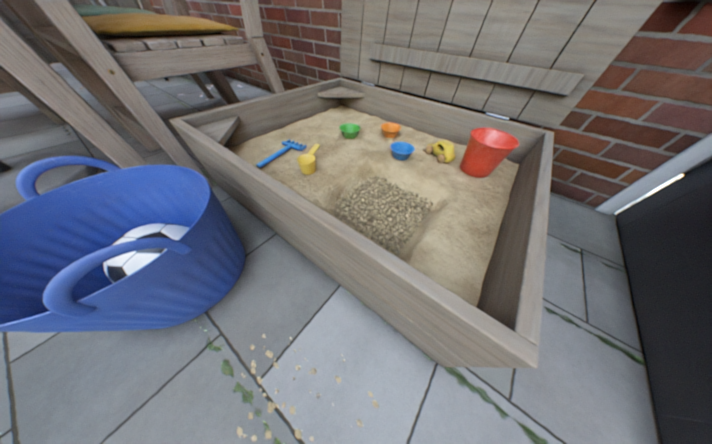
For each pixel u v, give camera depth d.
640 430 0.351
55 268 0.369
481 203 0.541
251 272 0.524
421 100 0.769
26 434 0.316
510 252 0.342
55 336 0.408
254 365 0.389
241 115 0.666
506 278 0.302
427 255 0.419
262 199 0.448
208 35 0.619
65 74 1.676
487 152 0.541
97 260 0.228
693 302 0.406
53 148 0.888
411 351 0.418
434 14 0.631
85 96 1.346
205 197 0.494
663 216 0.570
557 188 0.806
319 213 0.322
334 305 0.475
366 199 0.578
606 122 0.619
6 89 0.904
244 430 0.330
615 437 0.344
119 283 0.257
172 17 0.572
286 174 0.588
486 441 0.334
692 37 0.461
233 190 0.604
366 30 0.776
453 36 0.632
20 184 0.336
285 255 0.564
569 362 0.417
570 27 0.492
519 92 0.610
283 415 0.344
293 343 0.418
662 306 0.448
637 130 0.592
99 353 0.392
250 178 0.400
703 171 0.543
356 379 0.382
